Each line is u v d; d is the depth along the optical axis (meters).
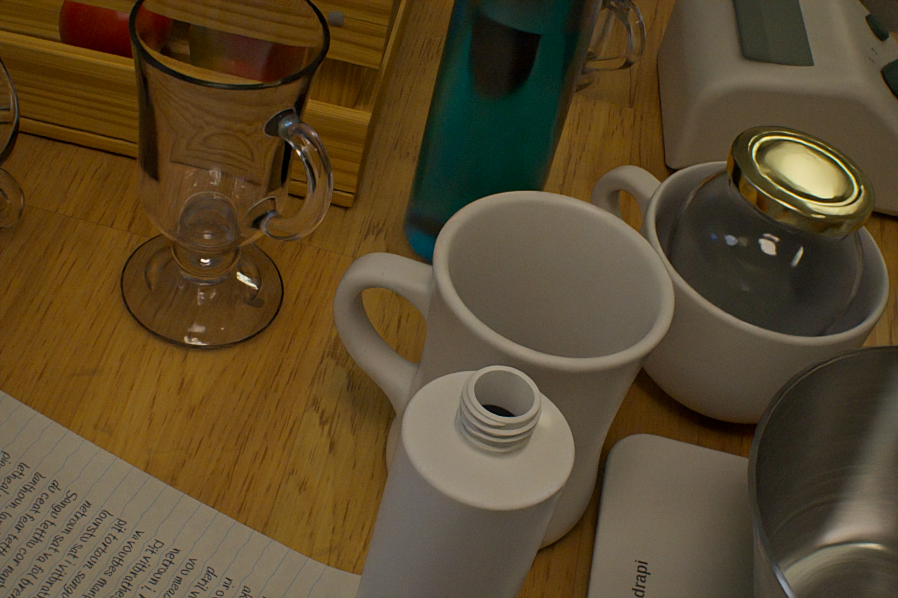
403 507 0.418
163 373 0.592
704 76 0.720
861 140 0.723
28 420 0.560
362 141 0.655
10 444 0.549
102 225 0.648
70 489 0.540
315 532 0.550
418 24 0.812
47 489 0.538
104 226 0.648
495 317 0.567
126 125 0.668
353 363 0.617
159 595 0.514
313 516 0.555
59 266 0.624
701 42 0.742
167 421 0.575
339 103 0.653
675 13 0.797
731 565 0.553
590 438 0.520
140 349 0.599
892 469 0.558
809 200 0.566
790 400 0.512
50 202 0.652
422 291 0.522
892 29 2.655
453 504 0.401
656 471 0.581
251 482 0.561
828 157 0.595
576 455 0.524
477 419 0.397
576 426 0.506
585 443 0.521
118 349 0.597
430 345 0.517
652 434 0.620
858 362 0.531
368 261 0.532
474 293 0.550
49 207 0.649
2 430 0.553
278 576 0.531
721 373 0.586
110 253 0.636
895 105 0.726
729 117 0.720
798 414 0.522
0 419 0.557
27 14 0.735
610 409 0.512
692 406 0.613
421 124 0.745
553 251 0.545
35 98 0.664
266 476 0.565
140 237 0.647
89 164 0.676
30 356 0.584
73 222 0.646
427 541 0.417
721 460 0.592
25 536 0.520
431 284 0.521
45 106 0.666
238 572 0.529
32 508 0.530
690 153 0.739
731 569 0.551
